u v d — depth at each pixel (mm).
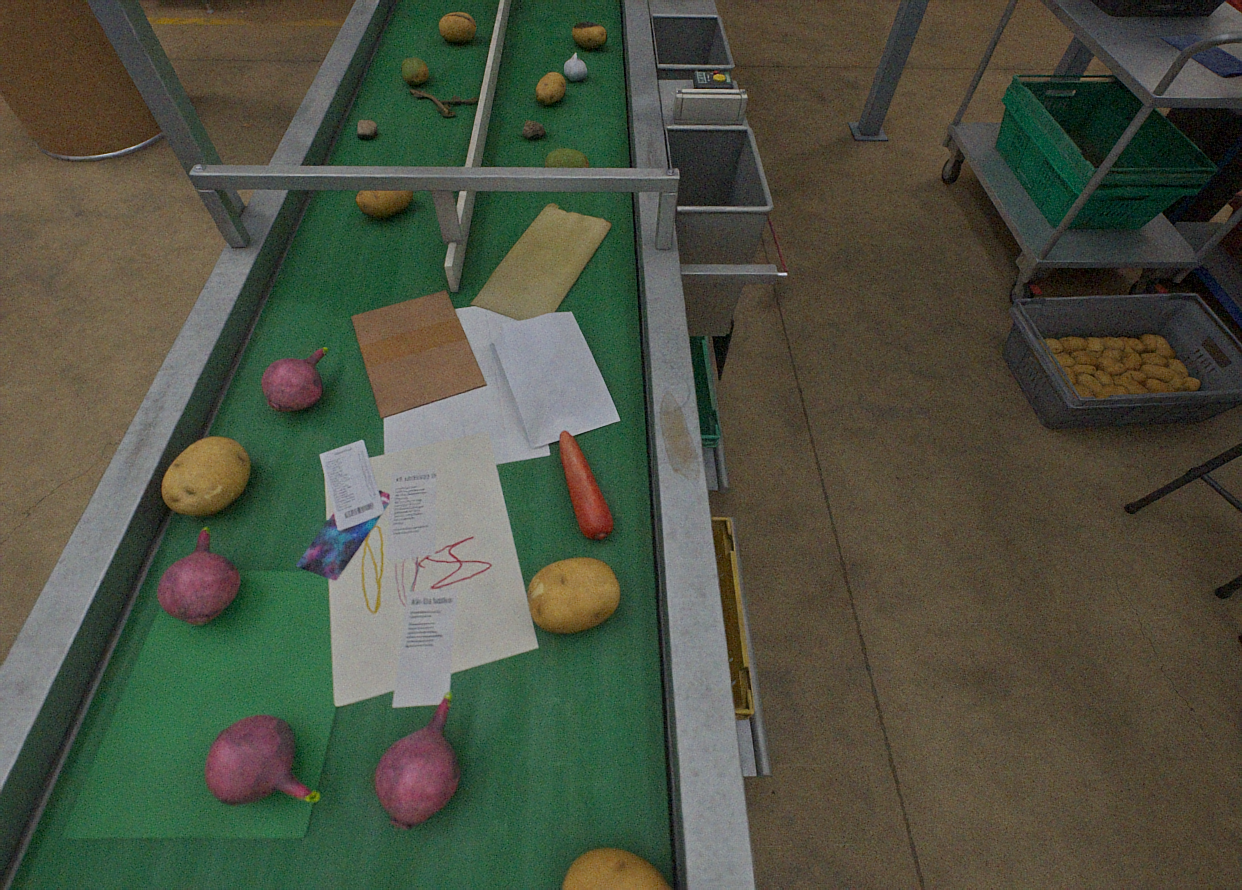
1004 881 1241
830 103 3016
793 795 1321
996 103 3046
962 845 1275
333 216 1101
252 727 563
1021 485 1779
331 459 806
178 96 871
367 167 886
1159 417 1869
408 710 635
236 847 565
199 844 566
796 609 1556
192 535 742
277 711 630
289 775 561
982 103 3043
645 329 923
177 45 3241
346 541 740
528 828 578
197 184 882
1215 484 1535
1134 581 1616
